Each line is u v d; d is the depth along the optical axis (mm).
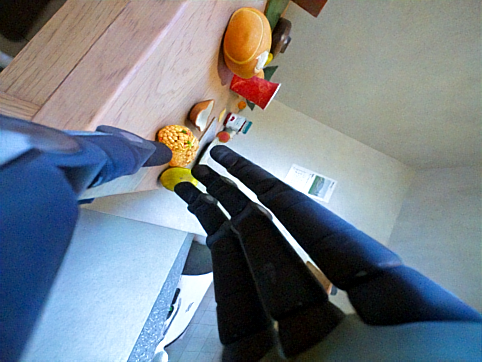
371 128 890
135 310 294
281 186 62
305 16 474
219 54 186
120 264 402
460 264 795
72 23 114
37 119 78
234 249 62
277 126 911
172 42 104
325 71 631
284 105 925
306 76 683
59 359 199
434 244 911
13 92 106
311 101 826
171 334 476
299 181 938
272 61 662
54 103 80
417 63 503
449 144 821
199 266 525
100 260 394
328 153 1000
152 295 339
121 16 88
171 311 361
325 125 997
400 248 1037
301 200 51
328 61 587
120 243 495
